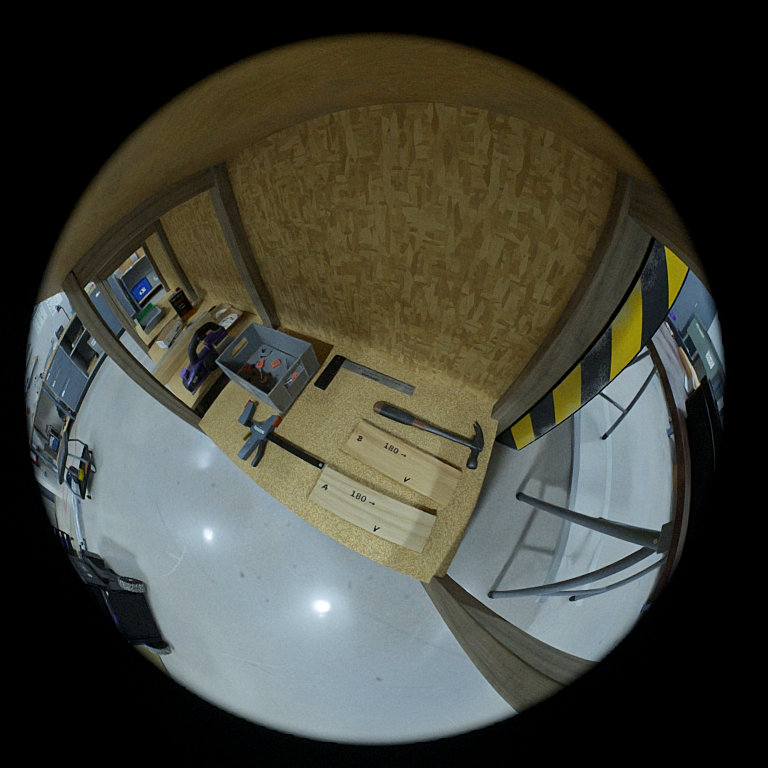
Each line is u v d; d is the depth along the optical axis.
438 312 0.458
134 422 0.762
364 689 0.204
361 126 0.178
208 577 0.423
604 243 0.135
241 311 0.873
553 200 0.158
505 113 0.073
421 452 0.521
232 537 0.531
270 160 0.266
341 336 0.714
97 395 0.907
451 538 0.419
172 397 0.475
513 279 0.307
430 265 0.375
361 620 0.402
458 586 0.318
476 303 0.390
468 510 0.452
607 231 0.119
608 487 0.511
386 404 0.593
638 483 0.453
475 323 0.429
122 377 0.987
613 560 0.301
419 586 0.463
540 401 0.441
